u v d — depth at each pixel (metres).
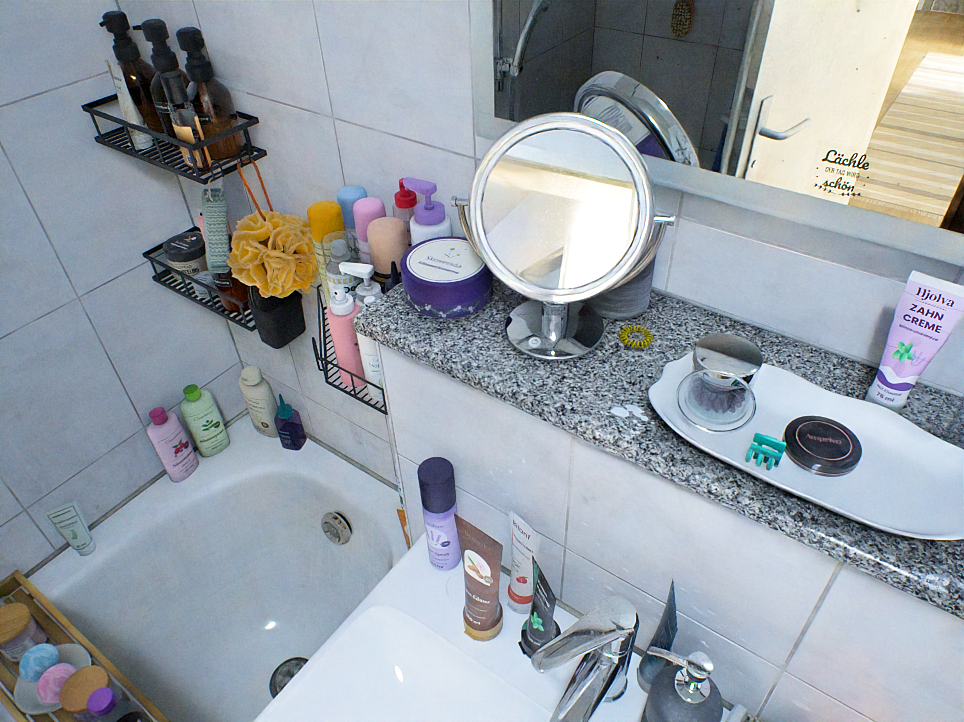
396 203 0.910
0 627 1.151
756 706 0.757
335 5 0.838
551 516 0.789
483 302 0.768
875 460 0.588
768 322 0.729
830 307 0.679
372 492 1.467
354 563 1.550
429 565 0.932
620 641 0.700
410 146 0.895
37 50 1.034
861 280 0.646
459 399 0.767
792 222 0.655
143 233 1.281
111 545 1.384
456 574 0.920
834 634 0.621
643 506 0.681
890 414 0.603
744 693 0.757
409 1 0.772
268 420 1.553
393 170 0.939
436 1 0.751
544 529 0.813
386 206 0.989
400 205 0.907
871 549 0.528
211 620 1.600
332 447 1.560
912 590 0.516
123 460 1.428
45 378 1.228
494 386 0.682
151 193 1.265
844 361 0.690
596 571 0.797
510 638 0.851
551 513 0.785
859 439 0.606
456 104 0.813
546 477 0.751
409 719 0.862
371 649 0.888
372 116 0.906
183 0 1.002
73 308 1.223
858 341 0.682
